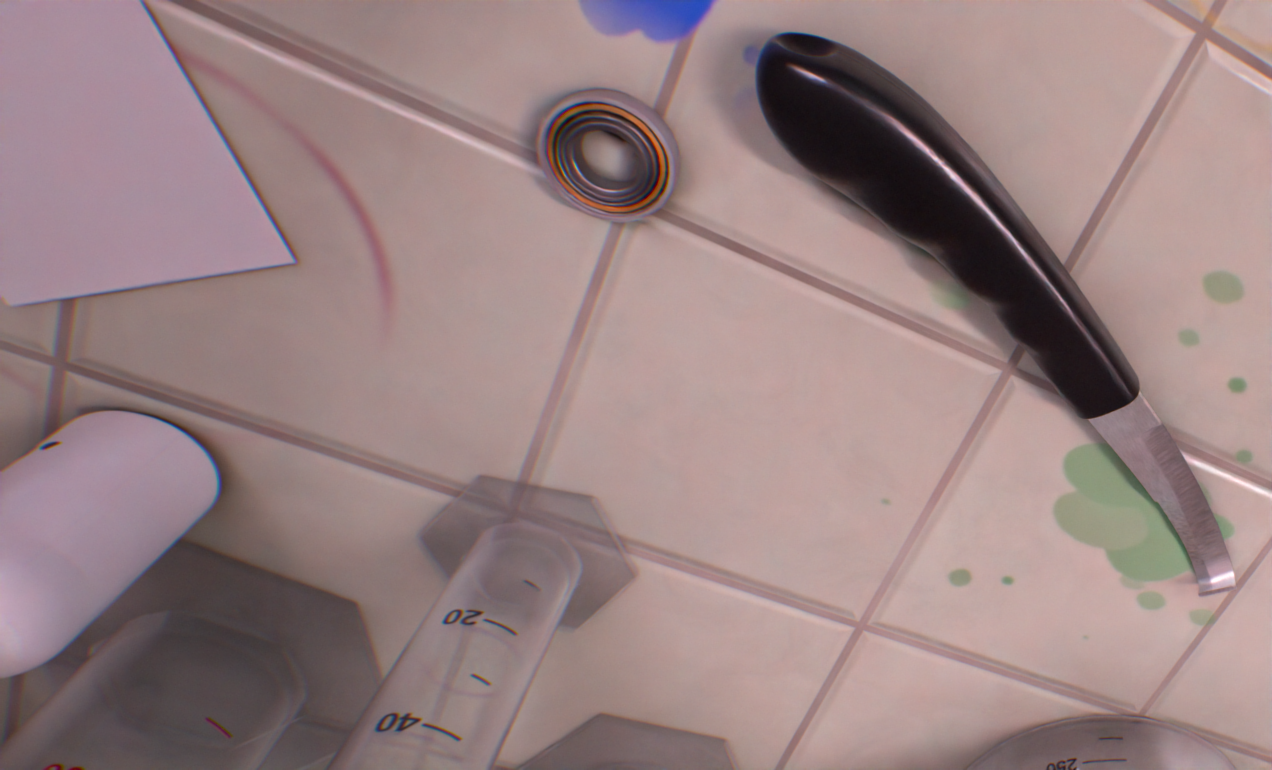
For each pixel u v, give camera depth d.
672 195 0.277
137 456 0.274
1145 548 0.358
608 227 0.279
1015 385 0.320
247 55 0.247
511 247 0.278
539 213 0.275
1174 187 0.294
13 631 0.238
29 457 0.263
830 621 0.357
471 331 0.289
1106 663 0.384
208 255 0.267
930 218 0.266
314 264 0.274
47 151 0.250
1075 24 0.269
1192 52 0.276
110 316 0.274
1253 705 0.406
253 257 0.269
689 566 0.338
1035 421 0.327
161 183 0.257
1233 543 0.363
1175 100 0.282
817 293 0.296
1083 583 0.363
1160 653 0.385
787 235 0.287
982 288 0.281
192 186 0.258
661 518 0.327
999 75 0.273
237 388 0.288
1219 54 0.277
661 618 0.347
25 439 0.287
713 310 0.295
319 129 0.258
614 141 0.268
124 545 0.263
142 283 0.269
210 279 0.272
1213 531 0.353
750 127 0.271
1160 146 0.288
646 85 0.262
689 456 0.317
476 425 0.303
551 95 0.261
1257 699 0.404
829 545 0.341
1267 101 0.285
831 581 0.348
